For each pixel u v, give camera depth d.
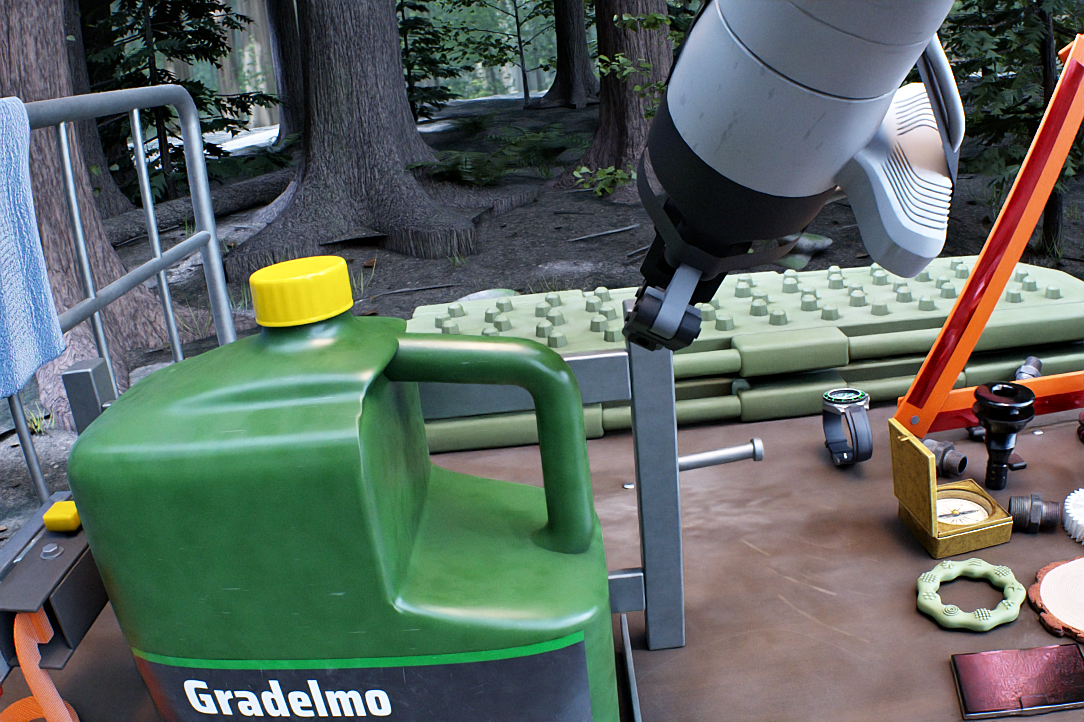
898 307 0.966
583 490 0.437
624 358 0.510
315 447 0.360
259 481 0.362
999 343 0.894
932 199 0.287
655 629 0.574
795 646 0.563
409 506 0.425
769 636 0.578
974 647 0.526
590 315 1.050
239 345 0.425
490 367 0.413
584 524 0.442
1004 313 0.910
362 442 0.363
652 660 0.571
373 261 4.228
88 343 3.070
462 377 0.416
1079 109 0.700
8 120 0.652
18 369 0.656
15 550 0.448
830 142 0.275
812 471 0.799
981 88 3.251
